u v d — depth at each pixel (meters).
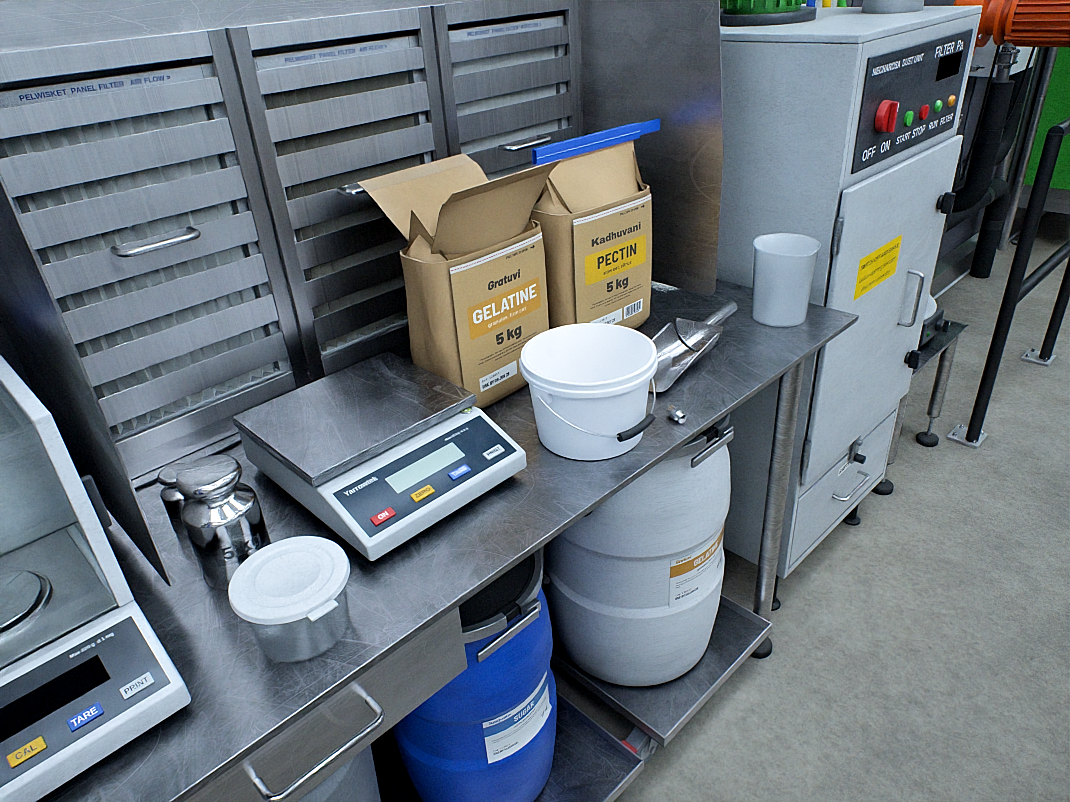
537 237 1.173
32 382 1.028
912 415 2.746
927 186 1.641
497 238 1.113
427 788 1.359
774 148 1.443
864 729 1.670
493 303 1.140
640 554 1.425
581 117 1.508
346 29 1.100
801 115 1.381
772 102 1.411
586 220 1.238
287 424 1.031
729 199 1.558
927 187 1.643
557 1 1.356
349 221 1.241
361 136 1.198
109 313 1.002
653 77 1.358
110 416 1.045
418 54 1.199
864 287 1.574
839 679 1.787
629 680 1.628
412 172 1.174
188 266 1.072
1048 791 1.525
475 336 1.136
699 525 1.432
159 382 1.078
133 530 0.878
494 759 1.292
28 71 0.856
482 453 1.013
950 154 1.676
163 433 1.103
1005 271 3.839
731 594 2.044
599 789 1.451
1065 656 1.803
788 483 1.739
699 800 1.555
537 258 1.185
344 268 1.269
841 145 1.350
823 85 1.331
